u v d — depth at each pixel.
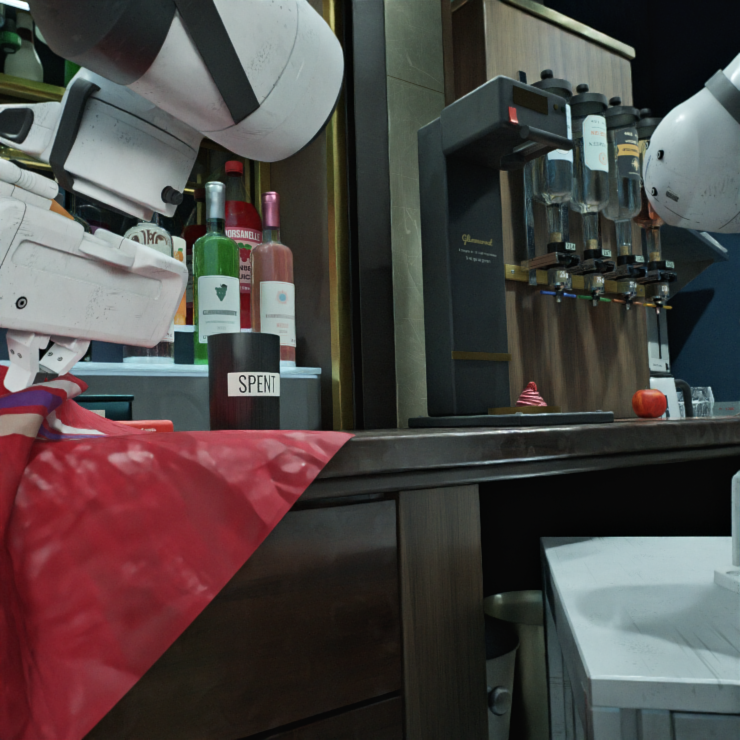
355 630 0.578
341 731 0.562
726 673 0.348
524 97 0.936
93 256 0.439
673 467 1.538
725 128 0.494
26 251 0.392
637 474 1.613
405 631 0.607
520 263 1.423
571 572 0.582
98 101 0.405
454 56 1.500
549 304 1.464
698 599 0.486
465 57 1.470
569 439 0.707
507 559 1.712
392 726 0.591
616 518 1.659
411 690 0.605
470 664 0.646
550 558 0.641
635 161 1.470
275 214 1.157
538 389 1.422
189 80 0.335
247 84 0.348
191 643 0.499
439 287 1.024
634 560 0.622
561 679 0.707
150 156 0.419
